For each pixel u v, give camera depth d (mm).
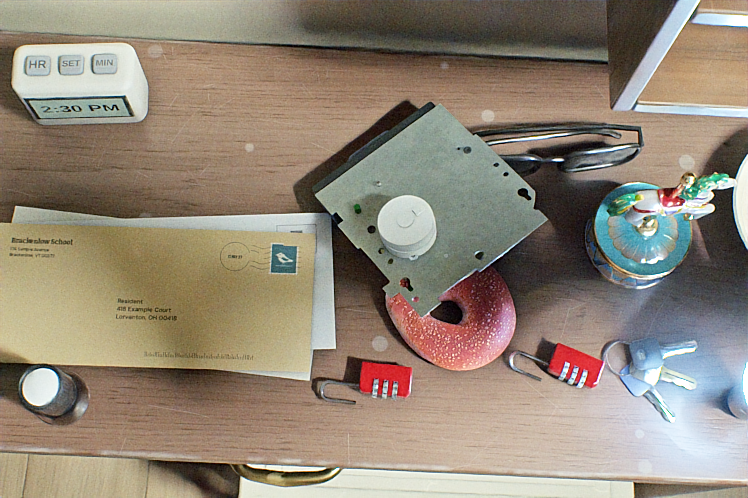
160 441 710
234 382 725
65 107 747
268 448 712
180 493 1473
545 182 781
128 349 724
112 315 732
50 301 733
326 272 748
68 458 1483
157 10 794
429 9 775
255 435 714
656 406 728
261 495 1186
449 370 733
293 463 711
